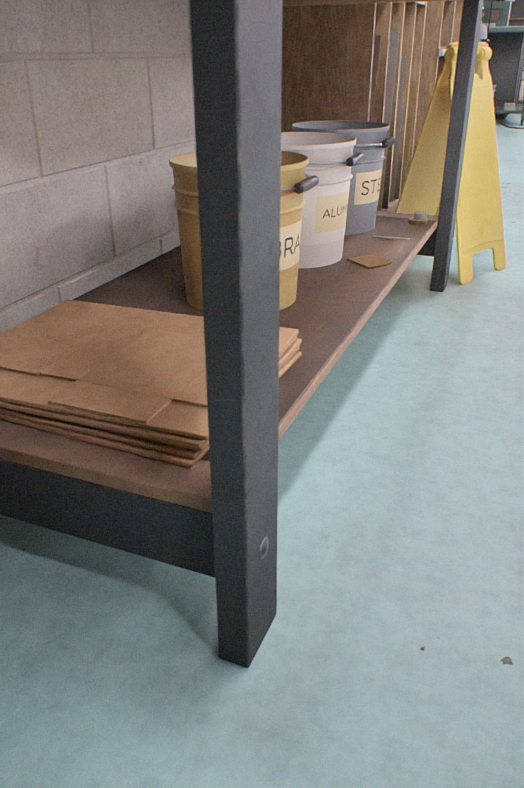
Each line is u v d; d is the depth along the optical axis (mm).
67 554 916
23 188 1192
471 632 788
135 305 1226
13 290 1212
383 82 2087
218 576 699
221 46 470
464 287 1937
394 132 2327
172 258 1503
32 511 814
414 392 1344
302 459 1126
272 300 615
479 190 1957
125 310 1101
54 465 763
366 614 815
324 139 1496
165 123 1591
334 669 743
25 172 1190
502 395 1329
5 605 832
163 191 1634
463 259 1945
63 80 1241
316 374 958
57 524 806
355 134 1566
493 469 1095
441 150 2039
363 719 687
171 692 717
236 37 464
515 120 6535
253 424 624
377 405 1295
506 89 6440
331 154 1329
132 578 874
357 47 1897
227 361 581
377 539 940
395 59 2211
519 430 1206
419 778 631
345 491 1043
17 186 1183
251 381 600
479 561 898
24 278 1233
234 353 574
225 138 497
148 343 965
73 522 793
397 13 2163
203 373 874
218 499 653
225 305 558
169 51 1555
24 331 1011
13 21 1107
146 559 906
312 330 1109
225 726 681
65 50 1233
